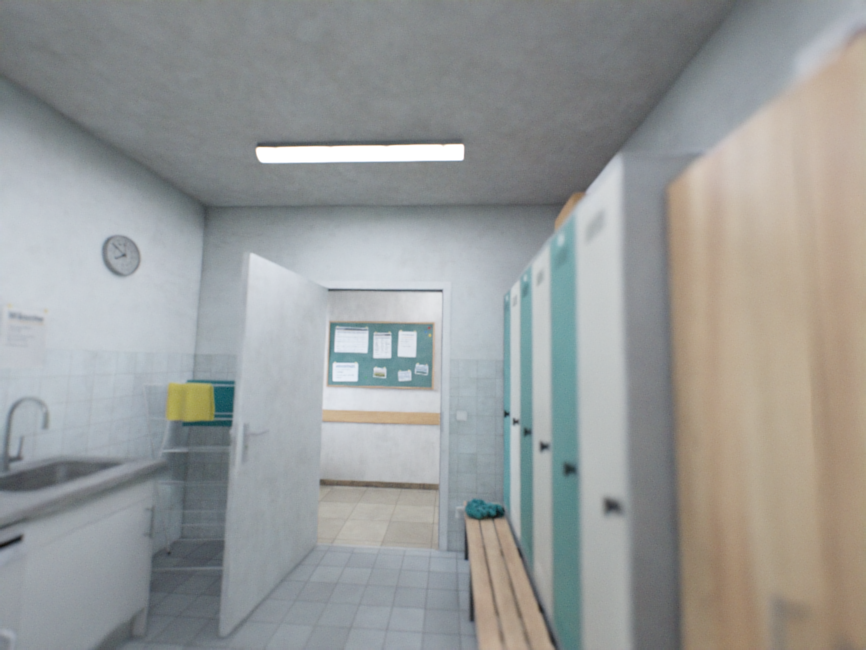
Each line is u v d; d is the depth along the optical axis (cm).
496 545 217.7
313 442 291.2
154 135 225.9
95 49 163.2
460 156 226.5
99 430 233.4
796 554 57.0
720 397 73.4
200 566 264.5
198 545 293.9
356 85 181.4
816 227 54.7
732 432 70.2
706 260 78.0
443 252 314.7
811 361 55.1
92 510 167.8
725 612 71.3
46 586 148.9
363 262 318.2
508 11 141.6
